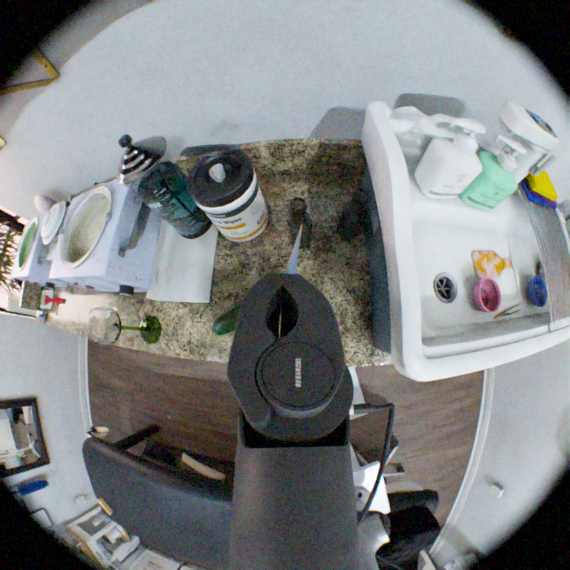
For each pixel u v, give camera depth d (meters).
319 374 0.099
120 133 0.356
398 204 0.210
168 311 0.431
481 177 0.194
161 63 0.215
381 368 1.170
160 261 0.448
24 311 0.822
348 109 0.345
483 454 0.774
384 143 0.210
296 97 0.328
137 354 1.356
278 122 0.395
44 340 0.979
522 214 0.234
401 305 0.202
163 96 0.292
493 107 0.208
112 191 0.330
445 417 1.017
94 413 1.270
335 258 0.418
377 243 0.338
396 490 0.588
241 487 0.069
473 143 0.159
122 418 1.245
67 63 0.116
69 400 1.097
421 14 0.099
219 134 0.423
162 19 0.127
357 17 0.144
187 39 0.181
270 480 0.066
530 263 0.242
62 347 1.156
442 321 0.250
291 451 0.076
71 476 0.756
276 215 0.454
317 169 0.451
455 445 0.939
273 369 0.101
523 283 0.238
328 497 0.059
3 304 0.672
